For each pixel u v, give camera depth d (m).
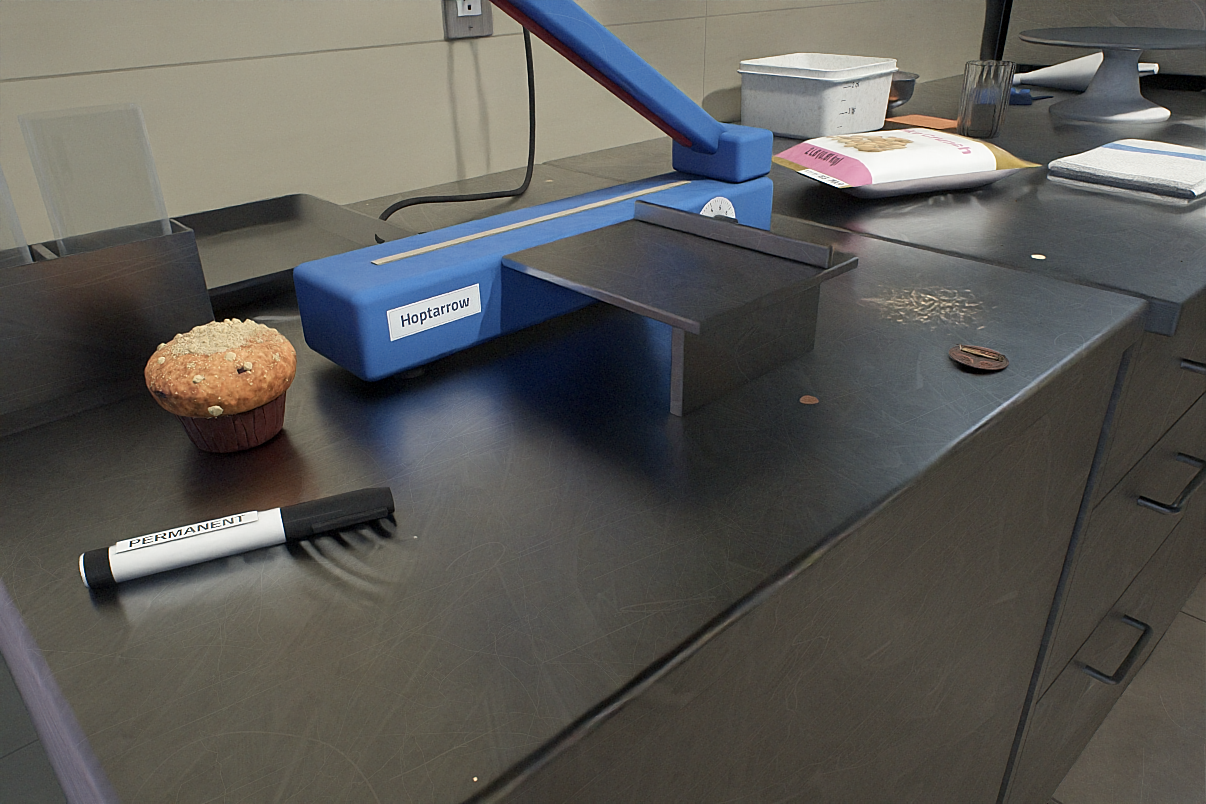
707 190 0.731
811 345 0.601
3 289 0.516
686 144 0.736
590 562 0.401
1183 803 1.304
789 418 0.520
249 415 0.483
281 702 0.329
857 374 0.572
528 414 0.530
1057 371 0.575
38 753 0.958
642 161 1.163
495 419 0.525
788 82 1.249
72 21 0.765
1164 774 1.350
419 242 0.614
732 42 1.361
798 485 0.455
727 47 1.357
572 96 1.177
